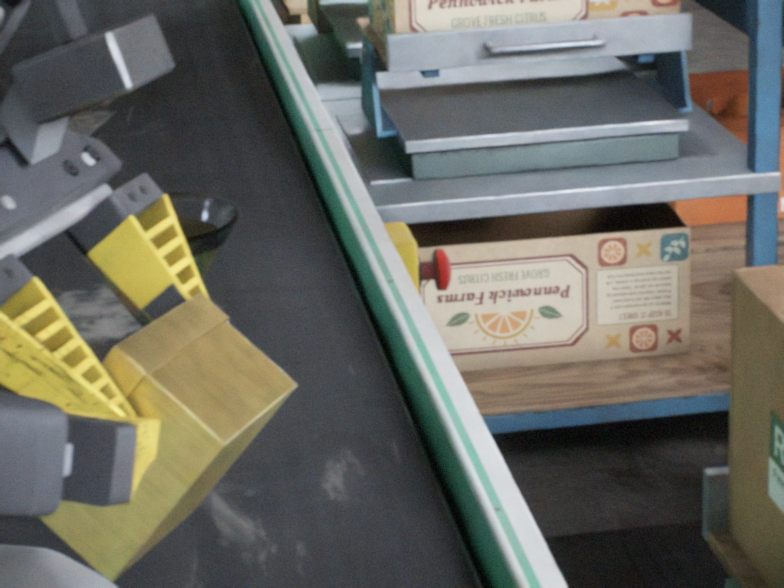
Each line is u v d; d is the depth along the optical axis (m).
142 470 0.675
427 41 2.910
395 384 1.527
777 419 1.337
